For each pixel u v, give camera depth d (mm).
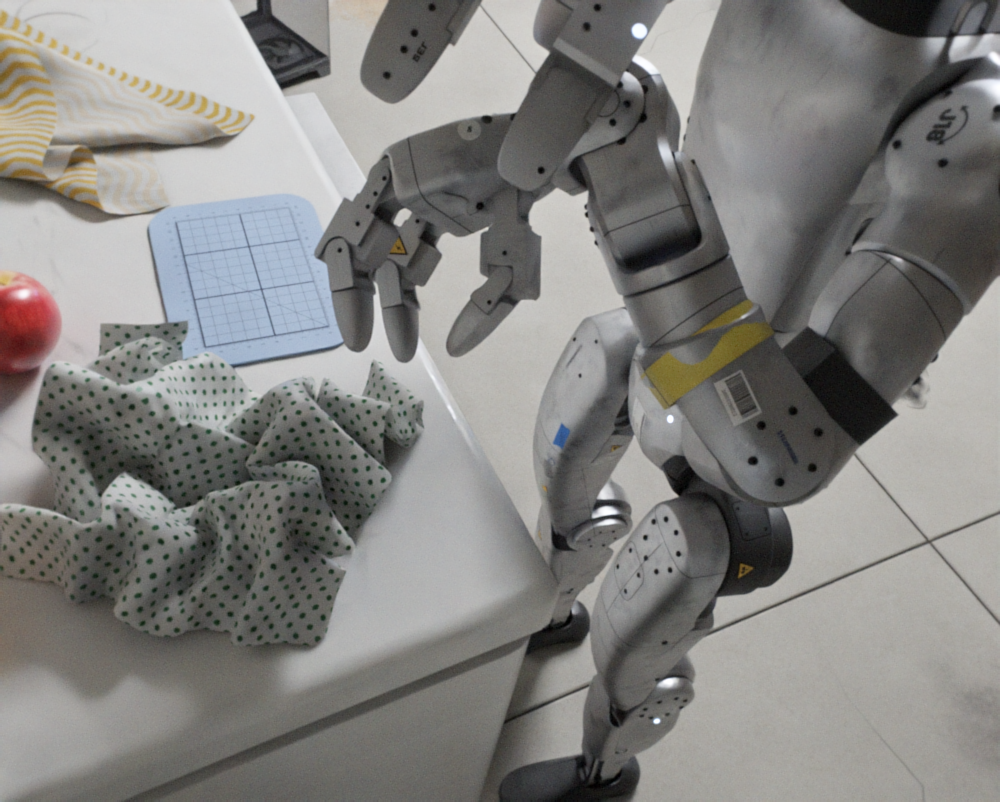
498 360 1865
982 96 491
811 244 604
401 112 2345
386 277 554
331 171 867
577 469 1076
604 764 1255
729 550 811
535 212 2161
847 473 1781
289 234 776
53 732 516
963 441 1862
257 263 751
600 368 952
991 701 1524
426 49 332
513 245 496
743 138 614
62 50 888
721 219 666
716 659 1515
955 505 1761
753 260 646
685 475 859
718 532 813
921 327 485
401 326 551
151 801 561
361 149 2236
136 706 529
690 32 2729
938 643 1578
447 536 617
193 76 901
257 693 541
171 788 566
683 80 2570
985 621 1614
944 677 1541
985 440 1869
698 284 464
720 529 814
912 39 527
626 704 1056
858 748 1451
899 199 503
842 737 1458
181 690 537
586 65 330
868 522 1716
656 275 465
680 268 461
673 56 2640
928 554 1686
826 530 1695
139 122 834
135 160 814
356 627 571
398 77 333
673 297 466
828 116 554
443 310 1935
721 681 1493
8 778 500
